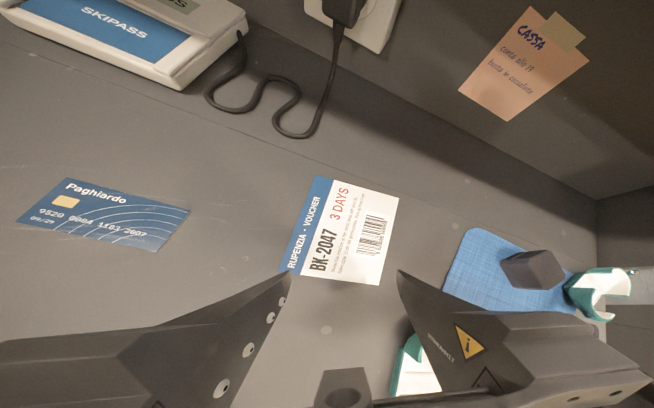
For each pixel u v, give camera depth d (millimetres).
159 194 179
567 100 260
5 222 145
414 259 251
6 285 139
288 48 257
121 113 183
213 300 175
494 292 279
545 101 266
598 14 186
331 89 266
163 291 166
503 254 301
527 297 298
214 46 209
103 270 157
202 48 198
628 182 366
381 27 203
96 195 164
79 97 175
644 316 1201
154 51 185
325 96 249
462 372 70
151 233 171
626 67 217
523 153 355
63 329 143
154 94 195
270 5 232
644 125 268
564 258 351
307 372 187
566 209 386
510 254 306
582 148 321
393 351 217
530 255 268
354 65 275
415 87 285
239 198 200
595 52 211
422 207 273
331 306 206
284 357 183
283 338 186
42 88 168
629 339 1212
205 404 60
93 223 160
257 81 233
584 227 393
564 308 319
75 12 171
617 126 277
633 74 221
